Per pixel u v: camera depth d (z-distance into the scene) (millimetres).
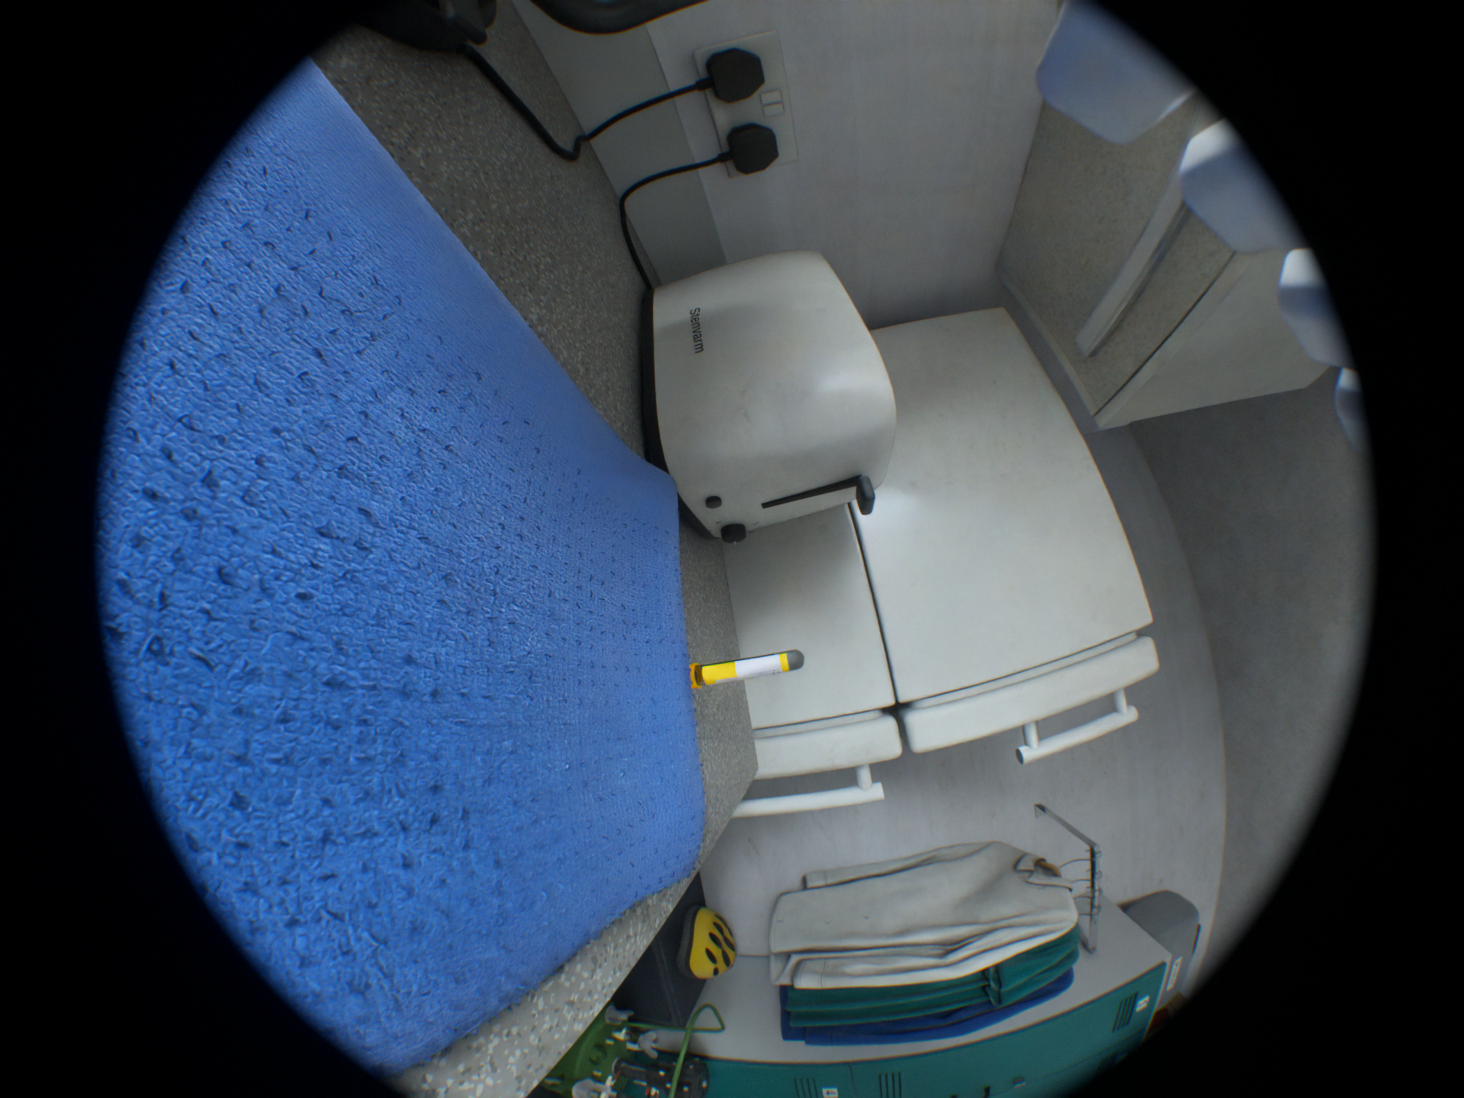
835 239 429
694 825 134
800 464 263
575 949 70
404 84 60
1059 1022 312
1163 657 836
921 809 945
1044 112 220
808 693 413
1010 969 396
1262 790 426
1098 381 346
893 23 170
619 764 117
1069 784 834
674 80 226
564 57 175
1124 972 328
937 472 444
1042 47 148
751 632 449
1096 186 221
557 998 66
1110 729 330
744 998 702
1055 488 398
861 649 412
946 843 891
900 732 422
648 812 118
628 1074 379
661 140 274
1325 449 281
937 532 425
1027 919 458
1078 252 295
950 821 910
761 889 979
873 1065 399
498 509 94
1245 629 619
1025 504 404
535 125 155
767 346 260
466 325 85
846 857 954
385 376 62
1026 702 346
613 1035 470
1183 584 867
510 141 136
